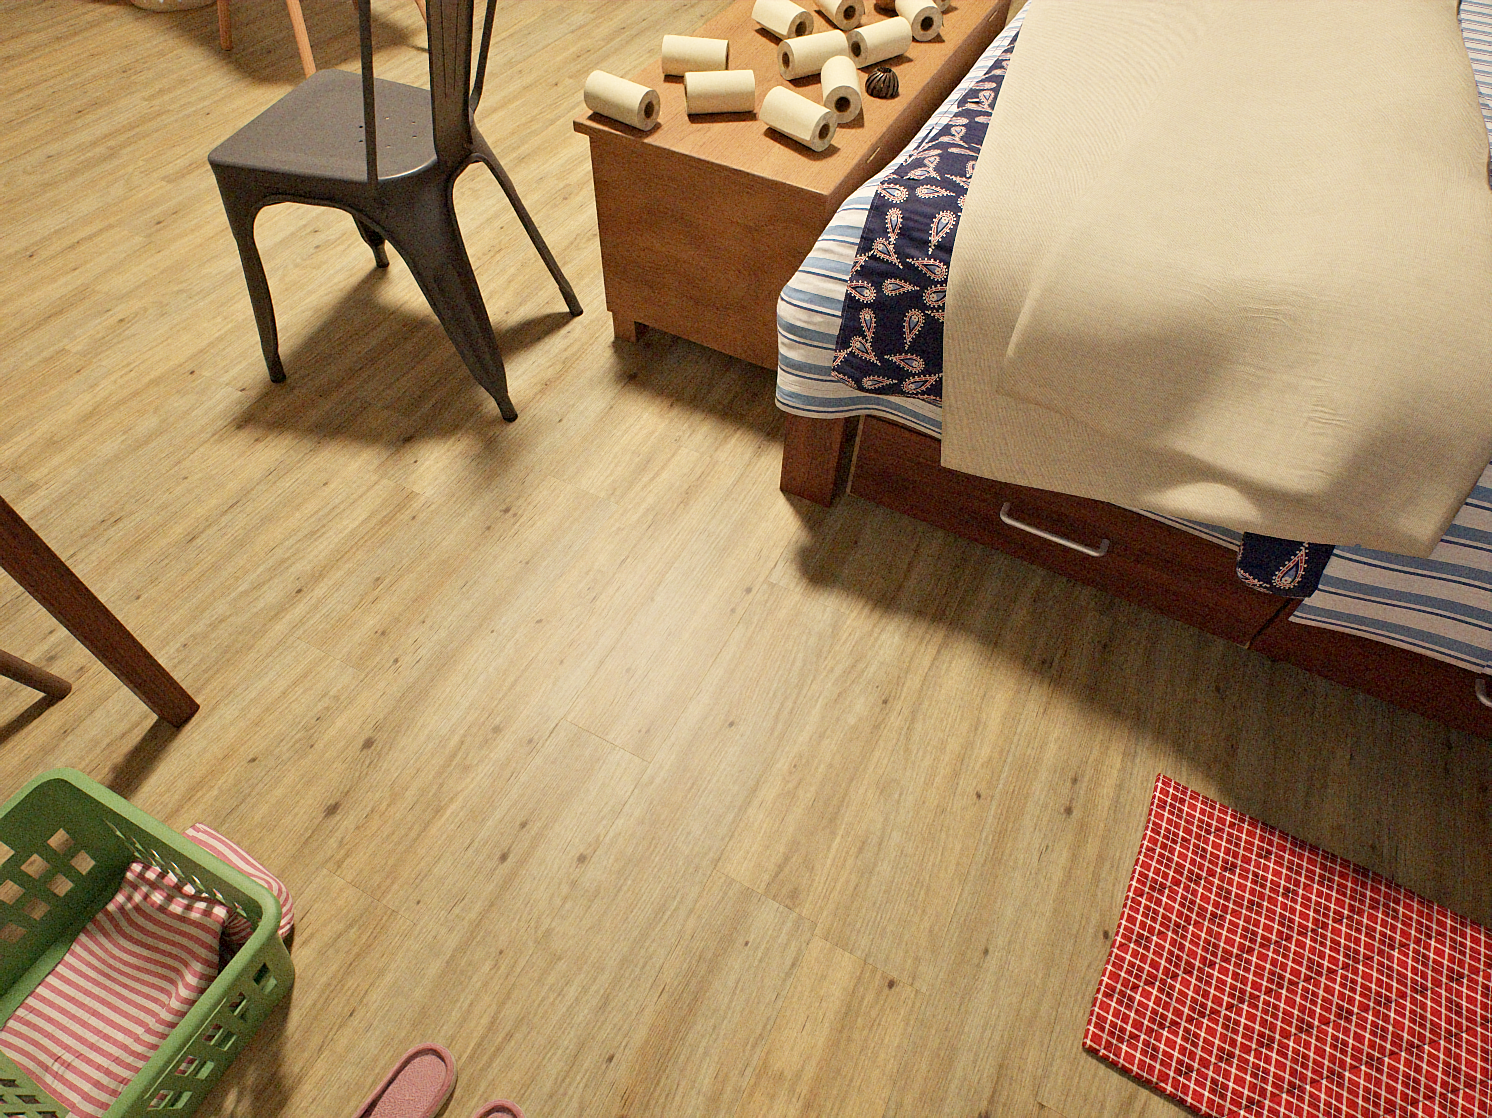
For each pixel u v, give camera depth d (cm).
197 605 139.5
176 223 205.9
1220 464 105.8
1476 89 125.8
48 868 104.2
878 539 152.6
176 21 275.5
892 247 117.1
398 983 106.4
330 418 166.9
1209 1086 101.3
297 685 131.2
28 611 137.8
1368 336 95.3
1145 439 110.7
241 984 93.0
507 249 203.7
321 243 202.8
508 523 152.2
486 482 158.0
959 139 127.8
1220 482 106.2
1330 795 125.6
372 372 175.5
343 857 115.6
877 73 155.3
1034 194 113.8
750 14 178.6
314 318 185.5
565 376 176.6
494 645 136.7
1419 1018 107.0
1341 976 109.8
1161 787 124.3
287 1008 104.3
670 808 121.2
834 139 147.0
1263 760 128.7
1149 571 136.5
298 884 113.2
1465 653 105.5
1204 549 128.6
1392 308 95.0
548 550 148.7
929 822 121.2
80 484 154.5
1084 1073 102.8
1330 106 129.7
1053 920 113.5
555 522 152.6
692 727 129.0
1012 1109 100.3
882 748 127.9
